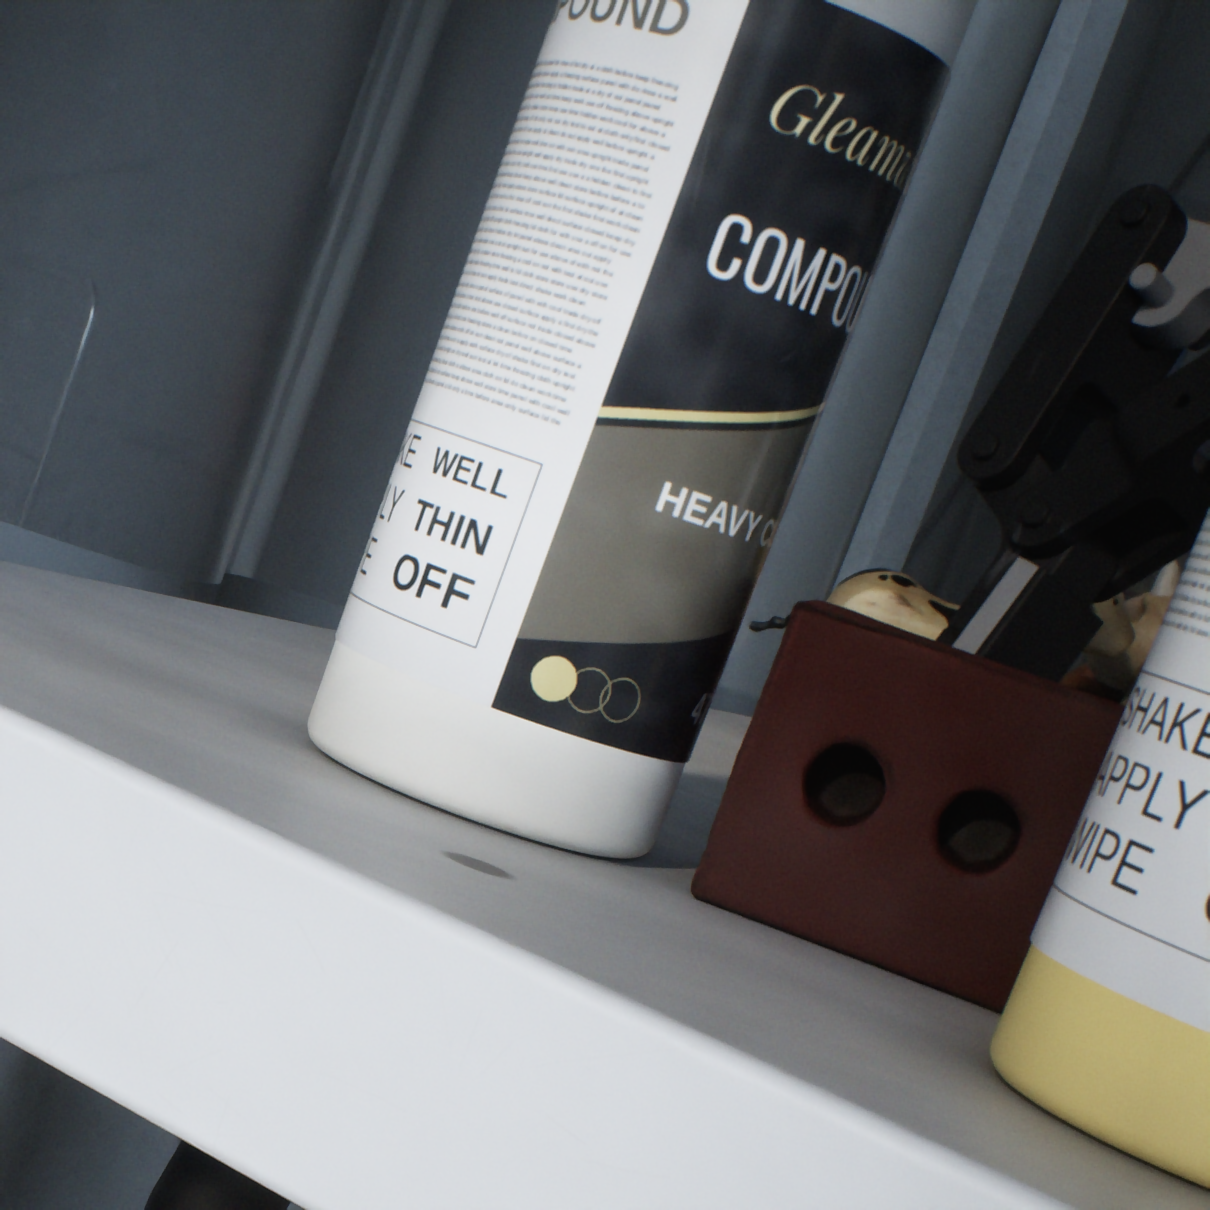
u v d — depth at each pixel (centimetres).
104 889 37.5
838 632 42.1
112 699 43.3
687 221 40.9
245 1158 35.9
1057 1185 30.5
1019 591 46.2
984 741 41.6
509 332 42.3
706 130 40.7
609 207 41.3
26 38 619.5
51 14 622.7
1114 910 33.9
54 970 38.0
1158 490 45.3
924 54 41.2
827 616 42.1
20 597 53.0
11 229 639.9
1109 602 76.9
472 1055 33.9
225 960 36.2
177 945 36.7
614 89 41.3
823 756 43.0
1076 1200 30.0
